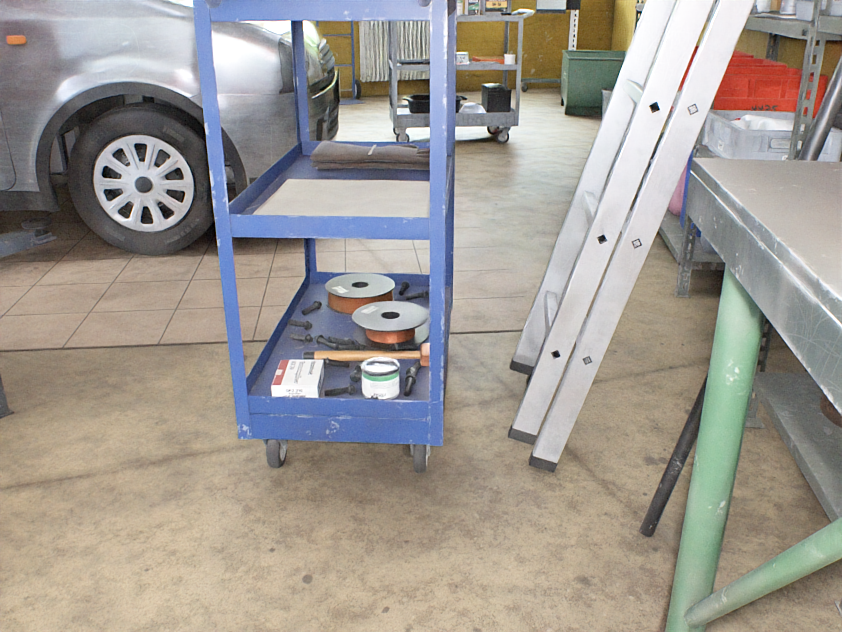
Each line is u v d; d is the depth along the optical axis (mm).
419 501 1716
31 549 1563
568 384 1719
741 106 2667
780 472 1811
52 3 2839
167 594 1449
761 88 2636
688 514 799
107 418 2046
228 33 2957
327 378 1825
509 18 5266
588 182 1922
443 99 1394
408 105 5687
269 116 3099
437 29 1347
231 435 1969
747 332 699
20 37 2851
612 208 1582
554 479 1791
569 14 8627
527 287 2938
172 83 2967
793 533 1607
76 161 3091
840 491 1507
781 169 675
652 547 1570
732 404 728
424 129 6219
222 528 1629
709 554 798
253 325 2609
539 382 1754
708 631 1361
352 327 2098
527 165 4954
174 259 3246
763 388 1900
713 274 3071
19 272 3103
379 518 1661
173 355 2399
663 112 1497
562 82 7372
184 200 3198
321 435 1693
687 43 1444
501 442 1938
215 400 2137
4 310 2734
